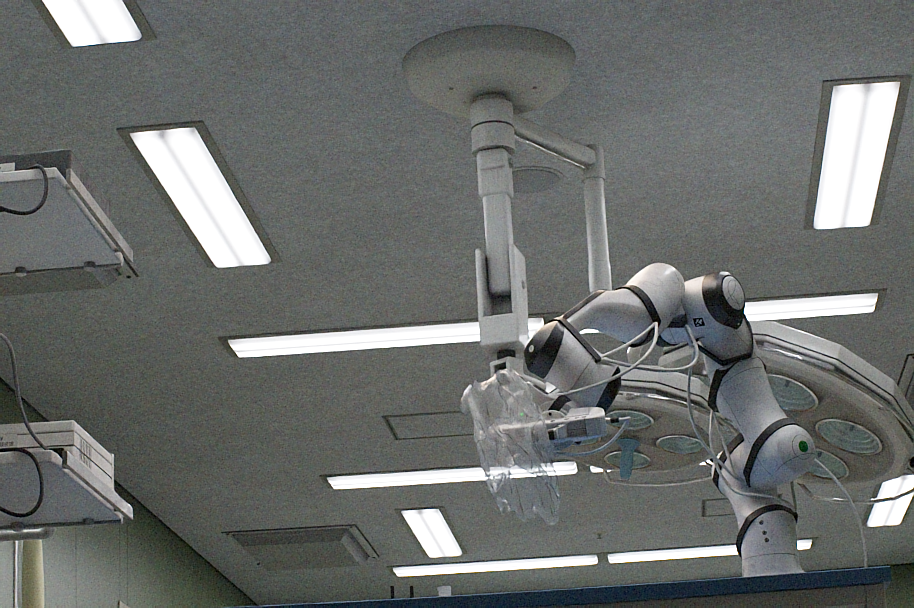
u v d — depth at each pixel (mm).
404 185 7277
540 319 8723
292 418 10092
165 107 6560
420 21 6058
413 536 12720
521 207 7523
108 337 8776
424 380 9562
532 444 3697
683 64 6405
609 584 14560
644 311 3981
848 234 7921
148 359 9094
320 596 14554
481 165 6209
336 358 9185
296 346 8903
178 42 6119
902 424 6280
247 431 10290
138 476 11085
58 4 5783
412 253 7939
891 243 8037
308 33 6102
